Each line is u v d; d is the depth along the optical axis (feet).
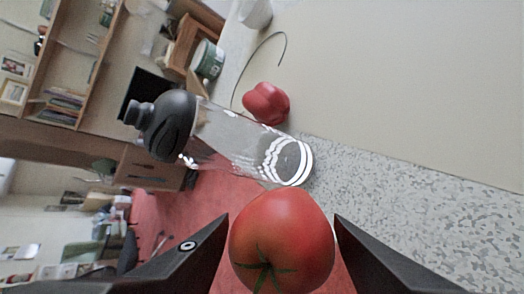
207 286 0.296
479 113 0.562
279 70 1.373
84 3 5.405
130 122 0.528
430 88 0.668
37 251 11.345
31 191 15.468
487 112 0.550
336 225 0.357
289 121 1.154
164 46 6.192
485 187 0.517
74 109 5.478
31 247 11.415
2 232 11.704
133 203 16.248
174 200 9.108
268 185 1.144
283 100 1.055
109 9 5.280
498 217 0.488
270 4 1.575
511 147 0.501
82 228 14.205
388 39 0.829
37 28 4.845
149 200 12.565
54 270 9.190
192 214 7.266
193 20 5.854
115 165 7.280
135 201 15.849
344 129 0.870
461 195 0.546
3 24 4.735
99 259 10.668
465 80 0.604
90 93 5.538
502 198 0.491
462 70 0.616
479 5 0.628
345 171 0.816
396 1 0.848
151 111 0.542
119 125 6.538
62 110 5.238
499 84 0.547
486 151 0.532
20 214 13.392
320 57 1.104
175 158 0.559
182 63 5.974
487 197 0.510
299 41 1.290
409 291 0.188
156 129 0.520
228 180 6.010
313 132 0.997
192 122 0.538
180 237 7.513
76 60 5.590
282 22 1.517
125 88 6.385
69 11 5.285
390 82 0.774
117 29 5.921
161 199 10.678
